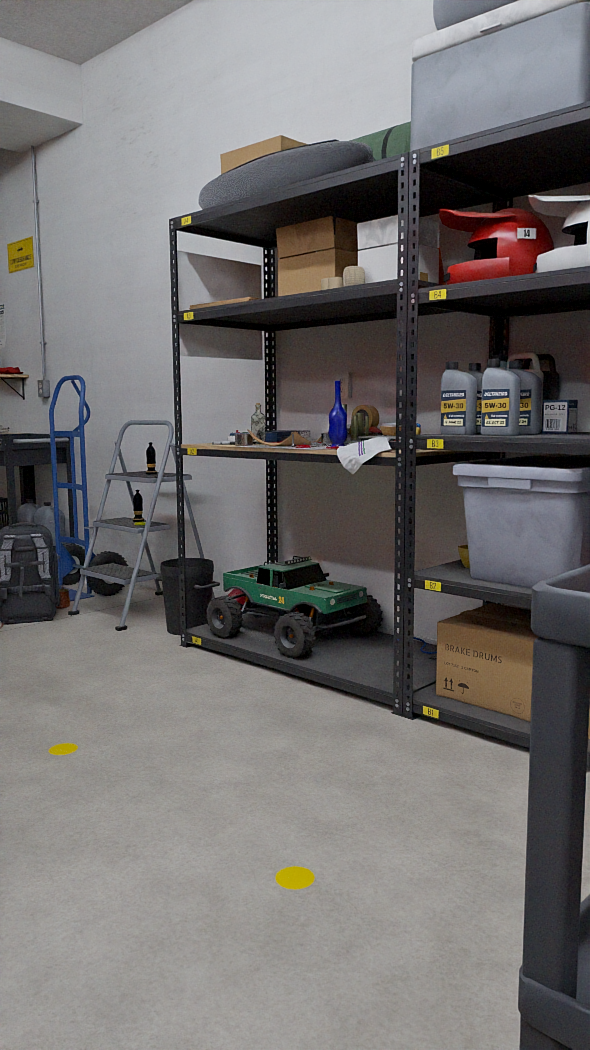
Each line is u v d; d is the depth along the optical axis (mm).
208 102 3923
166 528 3957
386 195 2906
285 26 3528
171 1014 1374
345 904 1676
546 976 697
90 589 4477
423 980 1451
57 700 2874
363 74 3265
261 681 3058
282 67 3565
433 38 2479
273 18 3572
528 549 2374
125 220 4495
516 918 1625
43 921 1628
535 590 664
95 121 4596
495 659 2525
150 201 4321
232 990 1430
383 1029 1337
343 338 3483
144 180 4338
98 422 4901
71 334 5011
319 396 3616
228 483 4115
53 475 4606
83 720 2686
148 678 3103
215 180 3176
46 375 5276
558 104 2243
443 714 2586
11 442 4787
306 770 2300
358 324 3418
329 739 2515
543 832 684
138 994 1422
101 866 1823
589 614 630
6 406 5710
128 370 4625
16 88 4375
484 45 2371
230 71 3795
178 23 4015
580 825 687
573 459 2720
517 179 2717
